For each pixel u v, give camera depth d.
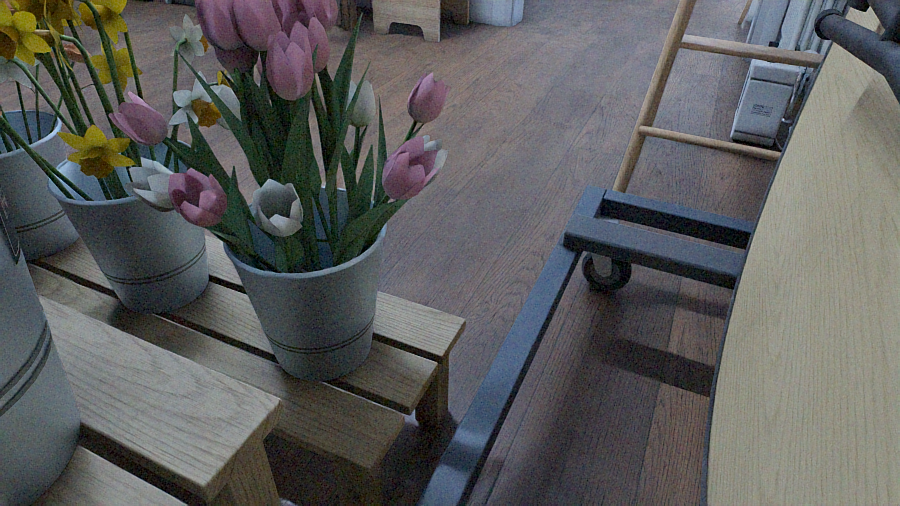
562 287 0.907
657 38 2.722
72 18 0.600
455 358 1.024
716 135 1.829
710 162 1.672
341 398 0.695
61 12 0.594
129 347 0.455
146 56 2.355
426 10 2.524
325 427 0.660
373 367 0.737
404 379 0.722
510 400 0.731
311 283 0.596
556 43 2.607
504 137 1.776
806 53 1.509
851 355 0.454
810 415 0.475
